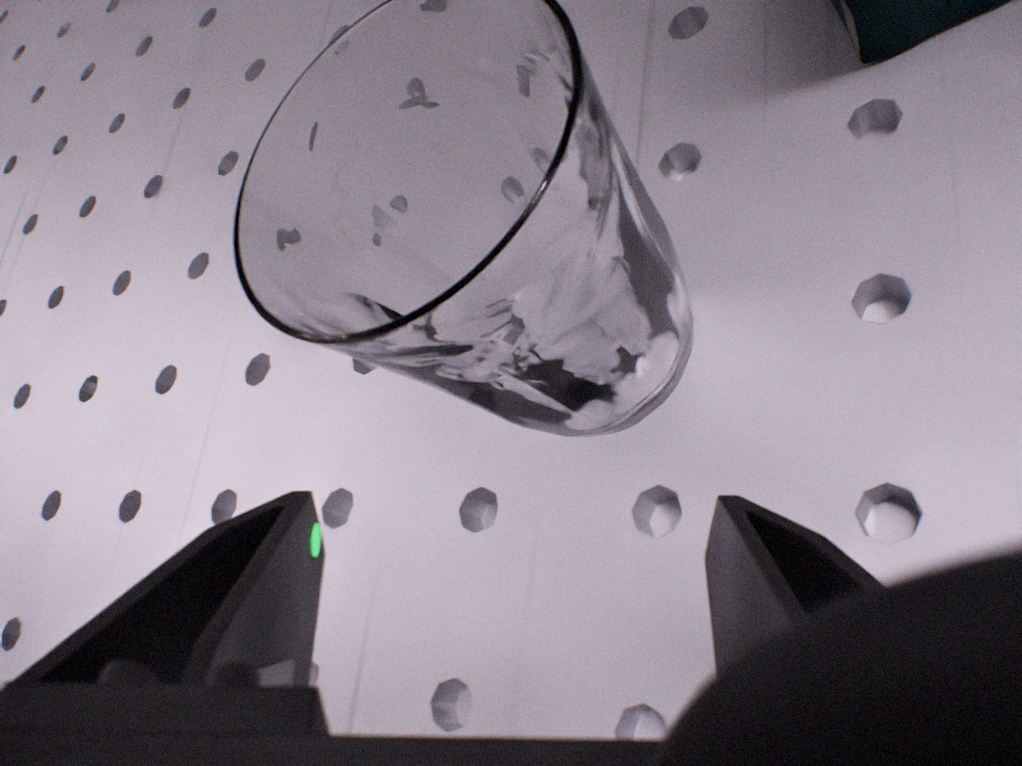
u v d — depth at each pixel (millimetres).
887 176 199
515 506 219
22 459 354
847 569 103
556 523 211
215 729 57
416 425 247
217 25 407
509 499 221
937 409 175
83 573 303
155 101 411
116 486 312
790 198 211
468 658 210
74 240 402
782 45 229
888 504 184
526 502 218
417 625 222
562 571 206
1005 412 168
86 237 396
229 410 294
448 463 236
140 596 100
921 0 195
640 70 253
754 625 101
